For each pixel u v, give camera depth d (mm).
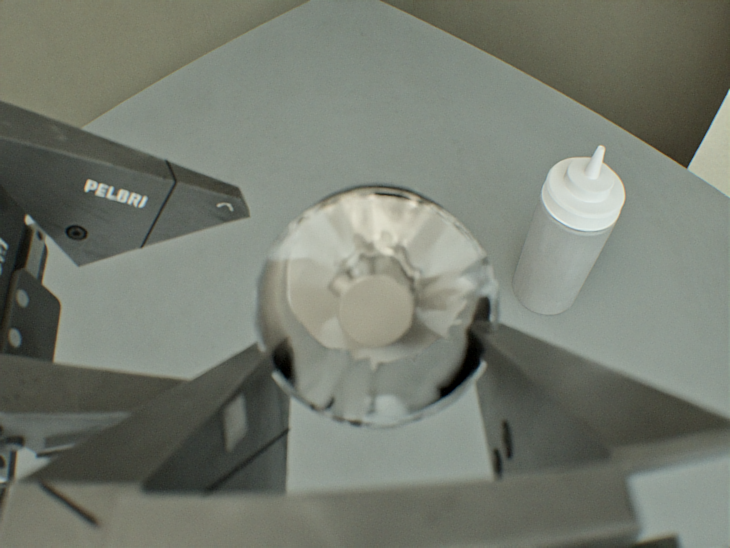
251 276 582
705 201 608
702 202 607
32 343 153
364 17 863
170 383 127
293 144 694
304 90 758
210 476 76
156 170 167
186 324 553
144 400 121
